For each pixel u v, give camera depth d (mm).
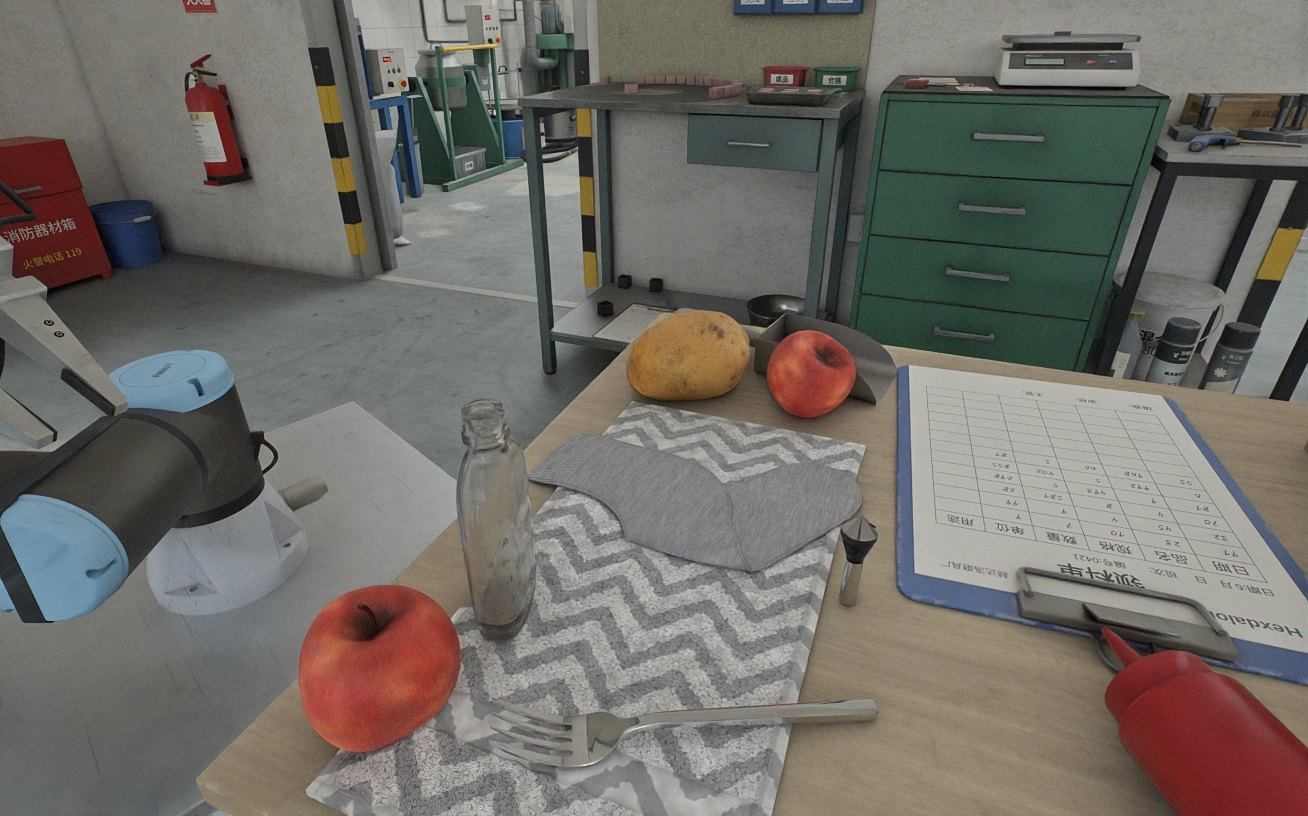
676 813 295
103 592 442
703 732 329
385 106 4186
